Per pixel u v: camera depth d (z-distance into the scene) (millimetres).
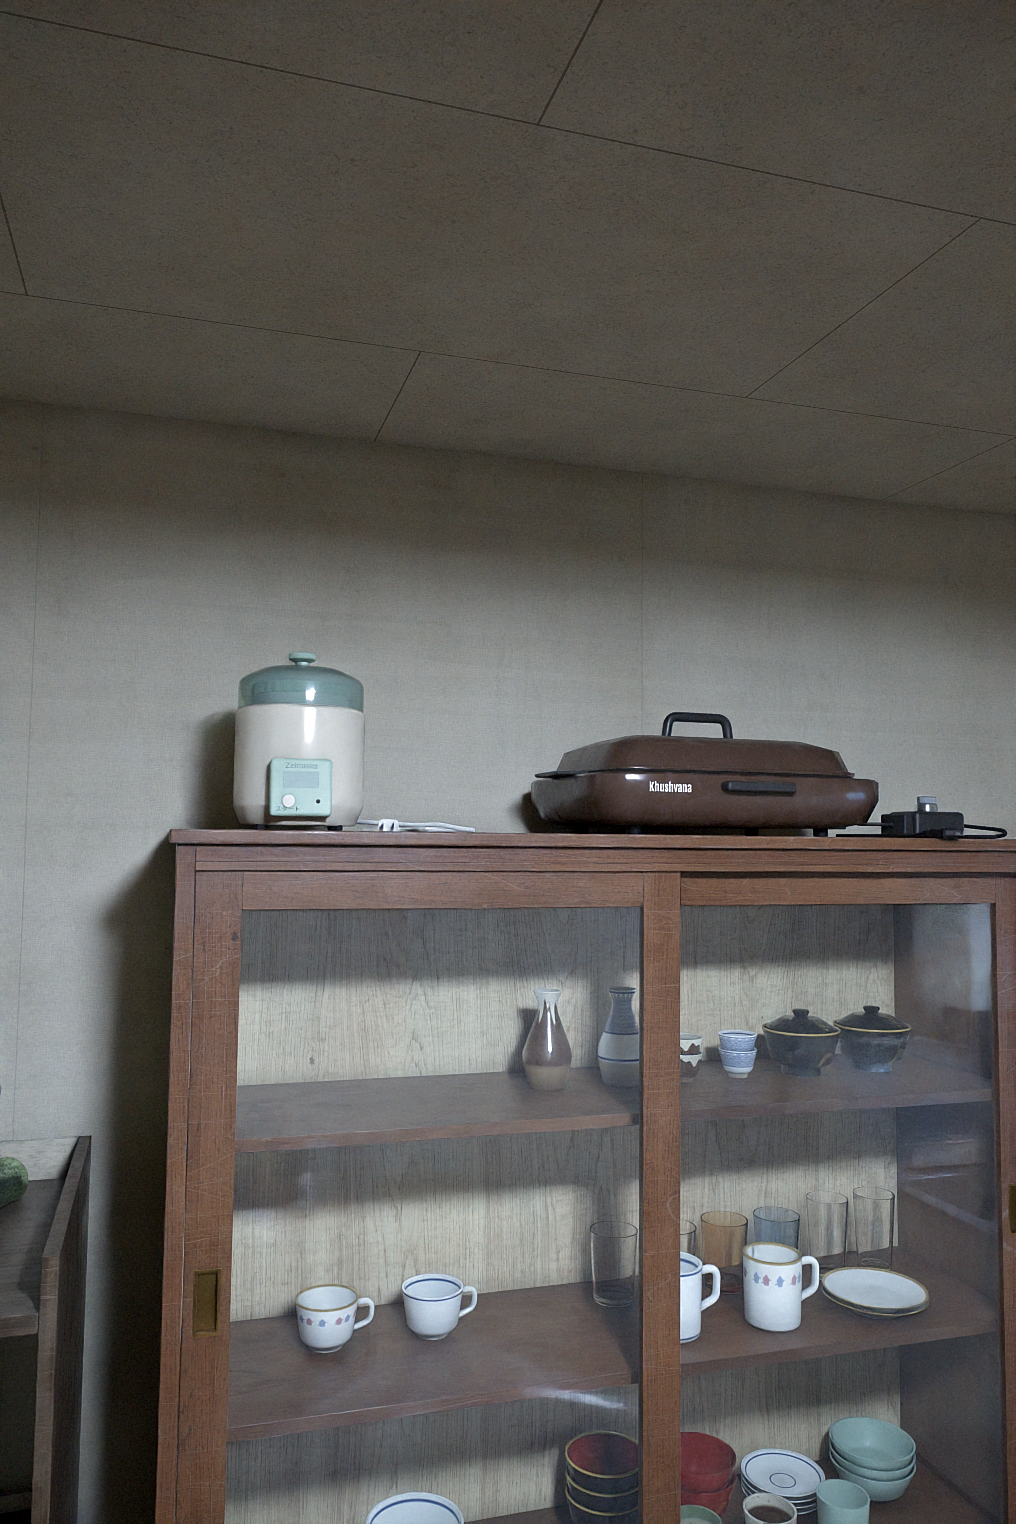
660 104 898
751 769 1456
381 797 1639
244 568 1602
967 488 1862
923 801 1668
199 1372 1190
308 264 1156
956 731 1947
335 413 1563
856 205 1037
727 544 1838
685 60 847
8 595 1507
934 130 927
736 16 801
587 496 1769
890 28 811
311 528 1635
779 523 1870
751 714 1830
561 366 1399
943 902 1533
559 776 1518
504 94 888
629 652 1773
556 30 817
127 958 1521
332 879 1267
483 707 1695
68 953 1499
